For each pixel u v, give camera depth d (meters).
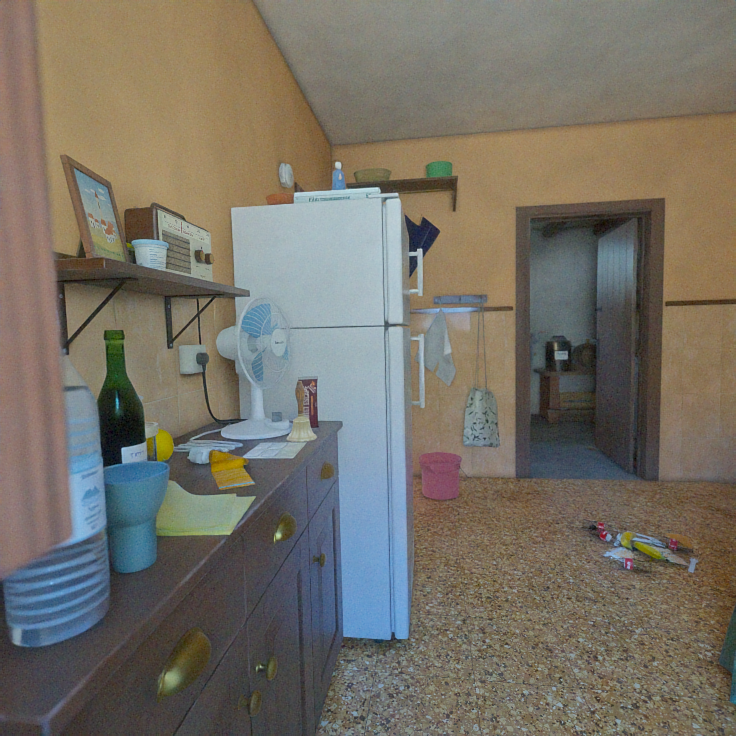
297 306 1.578
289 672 0.957
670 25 2.182
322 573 1.252
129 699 0.454
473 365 3.460
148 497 0.541
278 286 1.582
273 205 1.564
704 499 2.958
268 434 1.245
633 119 3.163
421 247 3.199
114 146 1.076
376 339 1.548
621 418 3.656
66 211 0.931
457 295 3.437
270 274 1.583
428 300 3.470
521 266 3.345
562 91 2.766
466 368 3.469
